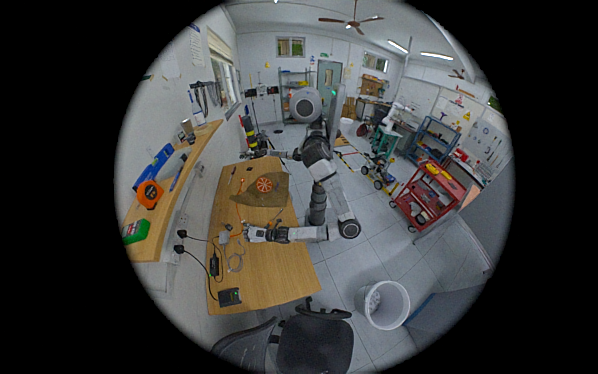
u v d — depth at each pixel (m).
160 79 0.264
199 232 0.538
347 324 0.495
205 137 0.470
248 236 0.516
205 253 0.523
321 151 0.431
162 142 0.356
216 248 0.550
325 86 3.626
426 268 1.035
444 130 1.848
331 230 0.498
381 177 1.916
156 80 0.240
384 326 0.505
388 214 1.615
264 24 1.724
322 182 0.468
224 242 0.556
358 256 1.219
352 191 1.908
